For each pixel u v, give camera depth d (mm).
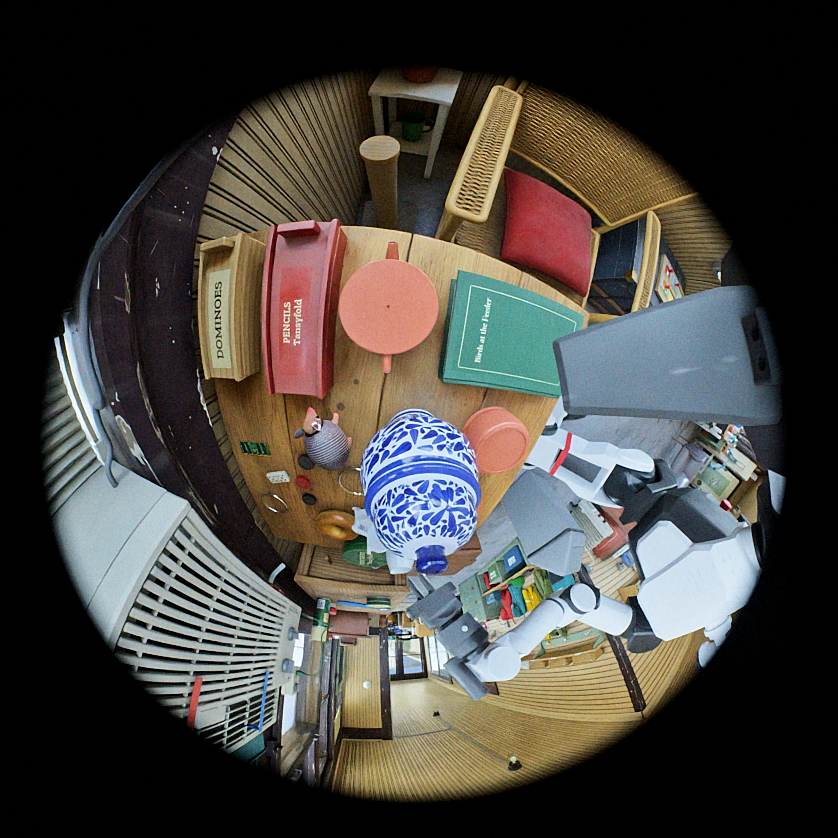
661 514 191
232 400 230
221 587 109
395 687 2680
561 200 206
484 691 135
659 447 1663
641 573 192
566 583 1328
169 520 70
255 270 135
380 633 2014
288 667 165
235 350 154
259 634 142
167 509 75
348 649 1684
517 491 1411
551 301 169
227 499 249
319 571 483
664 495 205
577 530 944
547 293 187
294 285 140
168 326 96
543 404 279
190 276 96
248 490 340
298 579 419
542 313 177
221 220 94
